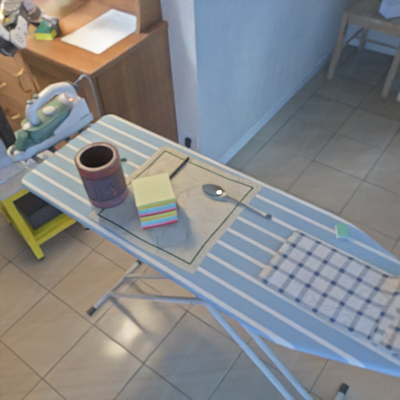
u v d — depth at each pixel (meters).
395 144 2.417
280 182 2.294
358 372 1.636
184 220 1.023
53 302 1.926
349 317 0.828
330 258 0.916
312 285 0.879
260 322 0.844
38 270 2.043
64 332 1.829
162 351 1.744
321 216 1.001
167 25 1.674
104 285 1.963
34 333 1.836
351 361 0.787
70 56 1.551
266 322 0.843
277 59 2.345
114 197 1.041
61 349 1.781
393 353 0.784
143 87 1.752
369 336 0.804
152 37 1.637
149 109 1.854
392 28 2.403
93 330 1.826
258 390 1.620
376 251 0.929
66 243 2.135
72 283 1.983
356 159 2.363
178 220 1.024
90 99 1.602
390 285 0.860
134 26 1.653
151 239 0.994
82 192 1.107
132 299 1.907
